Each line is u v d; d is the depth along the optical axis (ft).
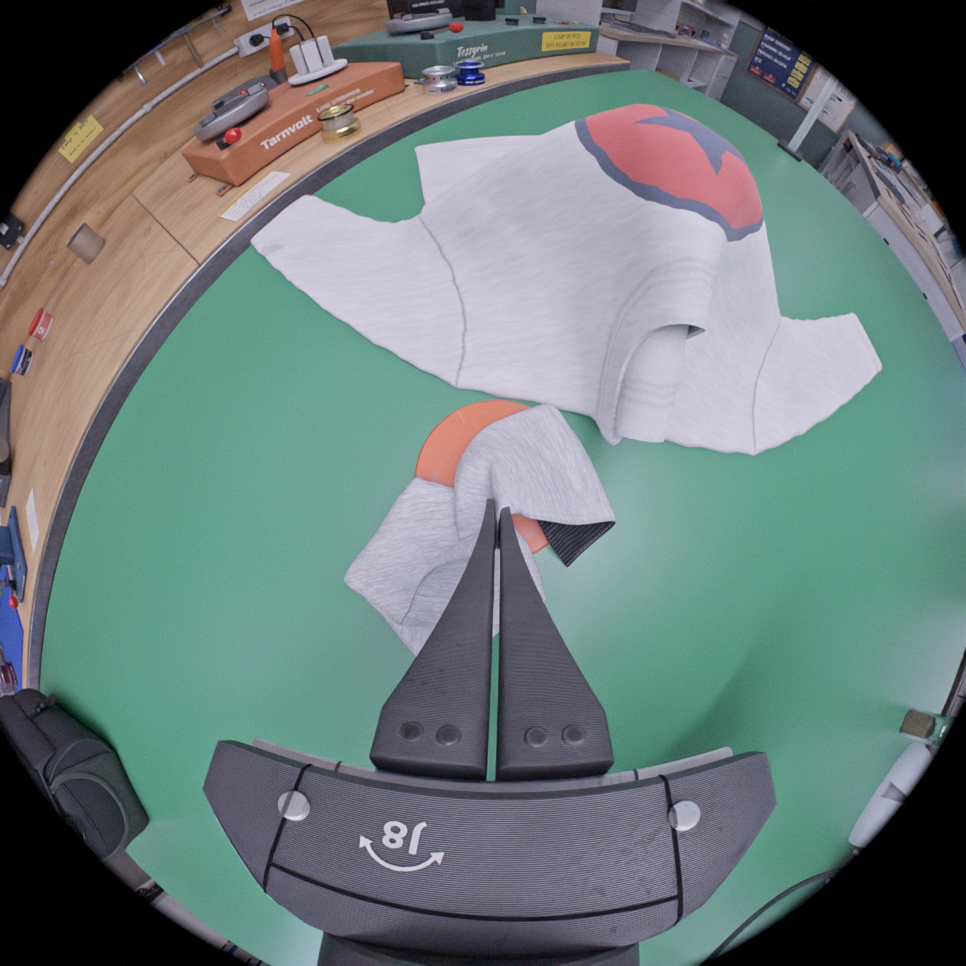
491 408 0.679
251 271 0.801
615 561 0.640
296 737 0.589
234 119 0.730
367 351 0.730
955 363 0.703
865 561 0.594
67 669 0.595
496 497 0.503
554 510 0.523
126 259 0.942
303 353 0.738
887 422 0.661
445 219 0.612
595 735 0.174
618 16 1.895
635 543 0.644
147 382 0.759
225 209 0.905
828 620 0.578
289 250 0.787
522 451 0.566
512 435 0.600
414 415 0.701
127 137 0.739
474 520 0.588
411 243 0.713
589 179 0.384
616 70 1.277
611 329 0.515
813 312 0.733
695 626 0.608
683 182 0.290
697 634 0.605
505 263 0.613
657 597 0.624
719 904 0.364
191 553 0.667
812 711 0.531
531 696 0.207
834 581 0.596
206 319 0.781
